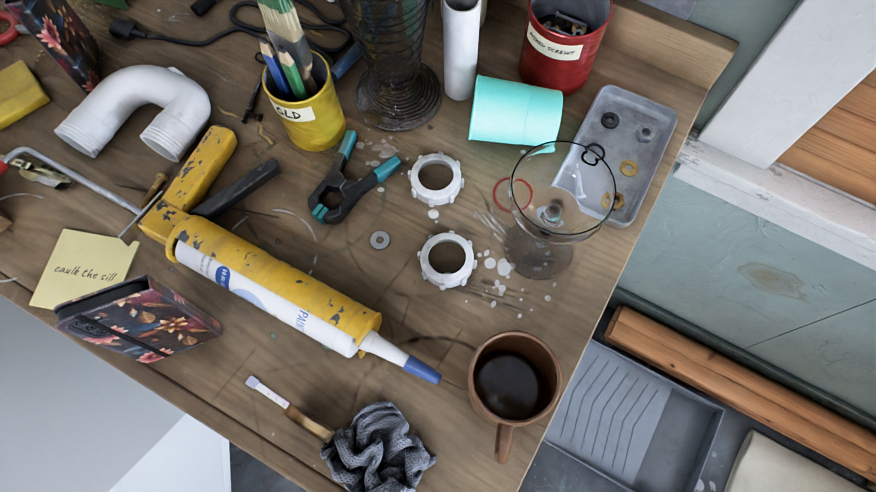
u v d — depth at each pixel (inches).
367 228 25.65
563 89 27.54
